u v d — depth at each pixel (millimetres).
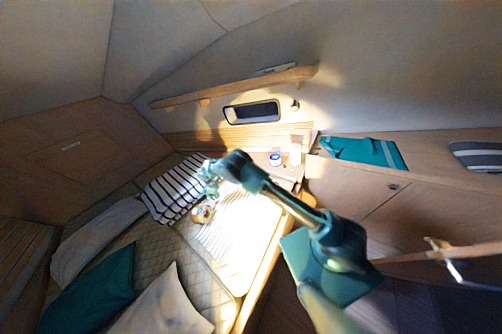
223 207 847
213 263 617
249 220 732
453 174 503
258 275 588
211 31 618
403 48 525
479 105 591
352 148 736
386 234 907
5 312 660
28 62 576
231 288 537
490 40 456
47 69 651
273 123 982
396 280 882
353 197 804
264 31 602
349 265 315
